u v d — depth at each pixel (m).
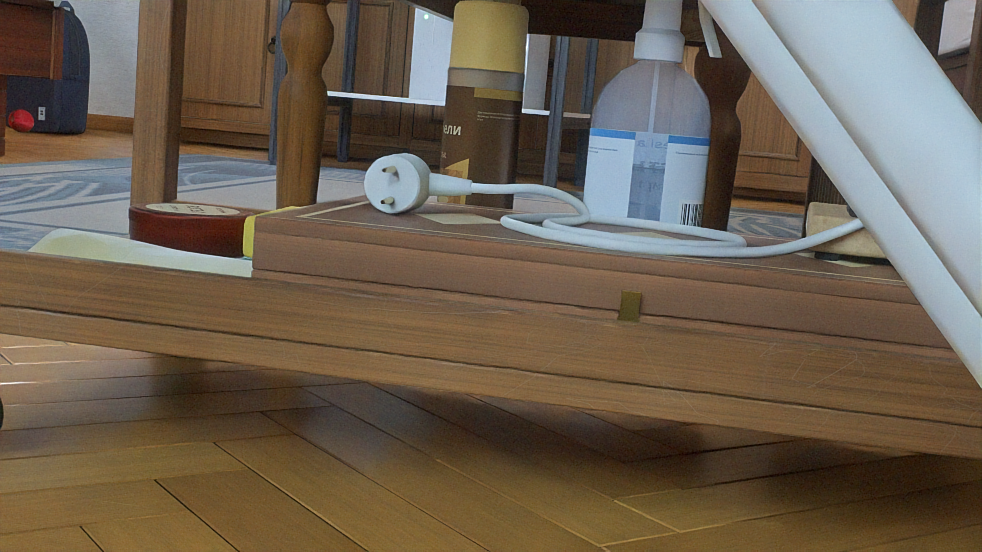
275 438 0.812
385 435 0.842
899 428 0.595
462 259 0.660
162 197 1.019
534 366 0.623
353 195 2.715
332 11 4.190
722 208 1.385
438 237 0.661
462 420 0.901
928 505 0.792
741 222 2.932
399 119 4.193
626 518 0.713
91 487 0.685
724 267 0.637
